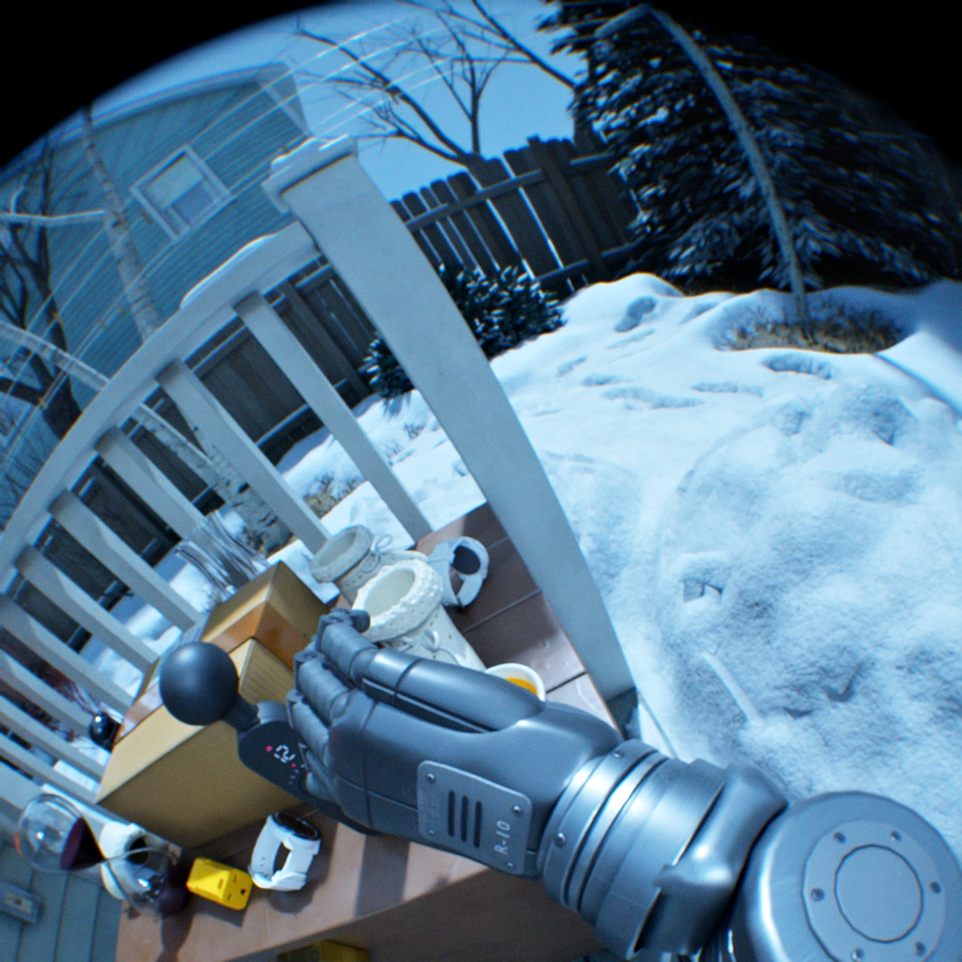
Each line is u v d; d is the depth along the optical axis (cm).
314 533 58.6
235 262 28.9
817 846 9.2
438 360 43.5
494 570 46.7
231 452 47.2
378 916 32.1
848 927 7.6
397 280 35.5
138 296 134.4
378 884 32.6
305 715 19.8
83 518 45.8
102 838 45.5
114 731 46.0
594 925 13.0
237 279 29.9
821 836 9.4
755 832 10.5
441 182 210.9
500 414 49.9
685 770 12.3
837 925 7.8
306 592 45.2
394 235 31.4
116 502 337.8
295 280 251.5
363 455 52.5
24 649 401.7
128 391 34.3
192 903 41.7
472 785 14.6
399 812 16.7
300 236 28.4
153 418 211.5
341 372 324.7
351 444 51.0
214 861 39.3
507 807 14.1
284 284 244.7
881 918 7.5
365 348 313.5
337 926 32.4
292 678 38.3
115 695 68.0
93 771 78.6
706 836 10.8
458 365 44.4
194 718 21.5
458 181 211.7
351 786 17.3
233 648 35.7
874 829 9.0
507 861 15.1
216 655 21.9
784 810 11.1
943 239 97.9
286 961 37.3
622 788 12.6
